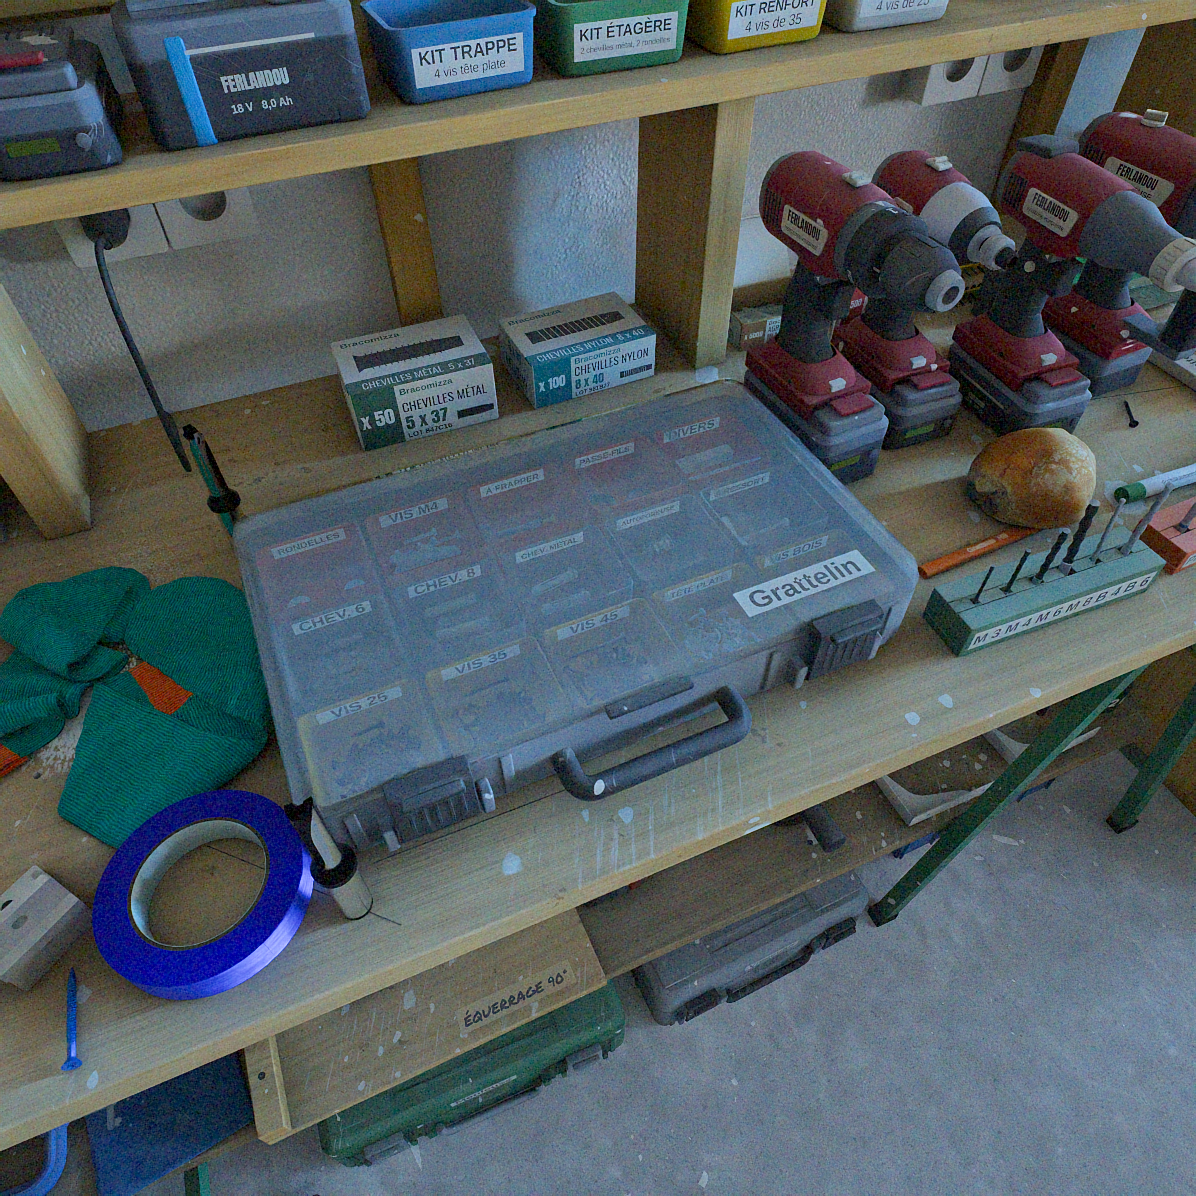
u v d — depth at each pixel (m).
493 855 0.529
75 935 0.495
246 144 0.580
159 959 0.466
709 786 0.558
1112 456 0.776
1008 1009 1.258
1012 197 0.715
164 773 0.557
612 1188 1.120
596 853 0.528
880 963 1.305
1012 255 0.626
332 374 0.942
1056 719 1.030
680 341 0.890
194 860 0.530
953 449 0.786
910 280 0.571
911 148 1.037
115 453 0.804
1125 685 0.967
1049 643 0.633
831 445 0.702
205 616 0.660
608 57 0.653
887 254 0.585
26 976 0.474
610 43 0.646
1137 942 1.320
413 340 0.807
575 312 0.865
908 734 0.582
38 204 0.544
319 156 0.589
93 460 0.797
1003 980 1.286
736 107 0.698
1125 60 1.072
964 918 1.349
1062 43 0.980
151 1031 0.464
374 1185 1.127
